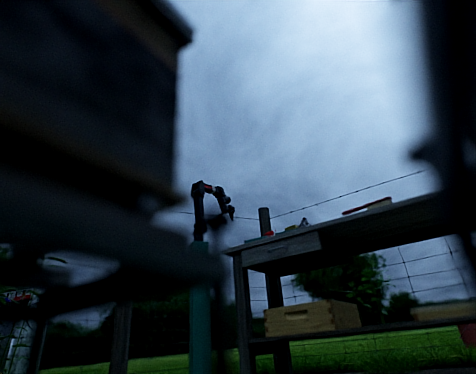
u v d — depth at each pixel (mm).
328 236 1897
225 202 2360
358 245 2100
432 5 99
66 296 649
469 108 147
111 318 16772
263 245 1915
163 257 392
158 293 517
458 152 184
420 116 168
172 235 510
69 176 440
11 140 360
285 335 1670
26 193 338
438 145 175
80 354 15060
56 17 460
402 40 129
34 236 272
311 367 2309
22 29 406
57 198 366
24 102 377
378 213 1611
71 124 422
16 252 274
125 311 2130
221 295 470
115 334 2060
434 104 143
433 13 101
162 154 565
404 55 140
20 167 410
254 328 27402
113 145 473
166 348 18933
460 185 227
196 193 2130
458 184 225
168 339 19293
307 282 42066
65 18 474
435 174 212
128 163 489
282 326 1706
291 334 1663
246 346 1757
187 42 769
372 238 2020
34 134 356
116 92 516
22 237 264
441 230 1867
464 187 231
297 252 1775
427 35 109
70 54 459
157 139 566
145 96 577
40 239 275
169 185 554
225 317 458
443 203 258
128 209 487
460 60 120
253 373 1713
